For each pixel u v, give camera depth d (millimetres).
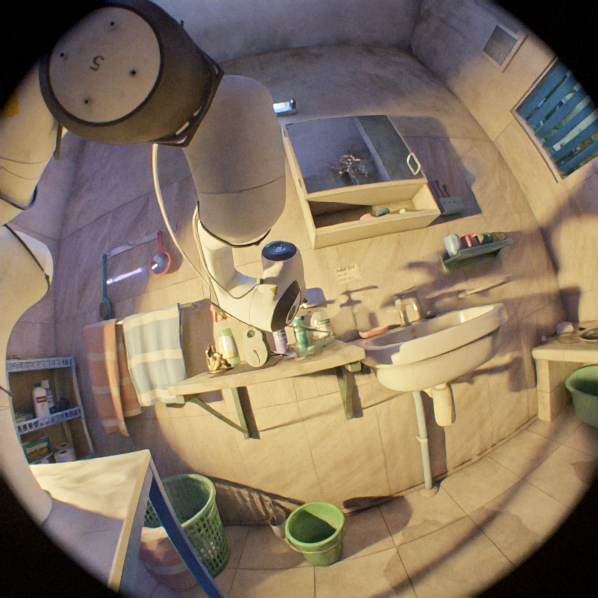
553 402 622
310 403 783
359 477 716
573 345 538
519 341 780
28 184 103
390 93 1088
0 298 115
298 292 412
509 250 862
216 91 114
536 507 291
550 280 823
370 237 881
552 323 780
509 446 649
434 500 584
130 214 962
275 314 376
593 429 364
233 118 145
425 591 228
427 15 815
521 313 803
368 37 1169
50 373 760
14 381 518
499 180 940
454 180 937
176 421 778
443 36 846
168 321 757
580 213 577
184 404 791
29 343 668
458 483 613
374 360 497
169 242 918
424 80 1134
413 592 240
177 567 307
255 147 170
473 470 641
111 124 78
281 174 214
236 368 564
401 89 1100
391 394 777
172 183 980
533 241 867
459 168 953
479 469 627
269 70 1165
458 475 659
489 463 627
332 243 858
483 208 906
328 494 706
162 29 55
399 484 698
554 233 783
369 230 799
